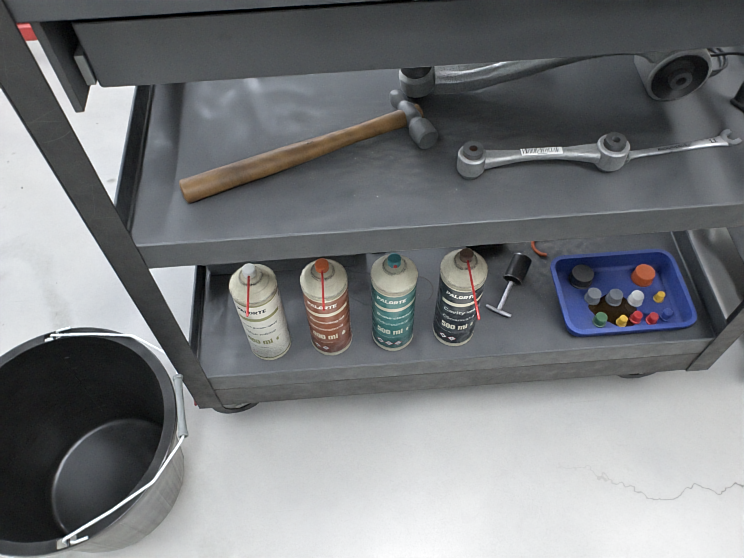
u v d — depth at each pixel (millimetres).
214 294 1118
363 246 735
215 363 1045
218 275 1139
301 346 1059
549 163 811
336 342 1014
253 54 537
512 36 541
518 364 1030
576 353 1012
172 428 918
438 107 871
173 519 1107
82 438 1171
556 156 786
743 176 793
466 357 999
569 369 1061
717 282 1345
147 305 800
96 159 1574
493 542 1076
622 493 1115
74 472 1138
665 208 719
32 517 1035
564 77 898
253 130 854
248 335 995
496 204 777
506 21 528
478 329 1070
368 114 866
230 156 829
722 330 977
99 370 1072
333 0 477
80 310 1340
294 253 737
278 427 1193
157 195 796
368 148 832
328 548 1076
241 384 1017
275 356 1039
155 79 551
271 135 848
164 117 871
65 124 552
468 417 1196
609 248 1154
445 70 857
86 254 1418
